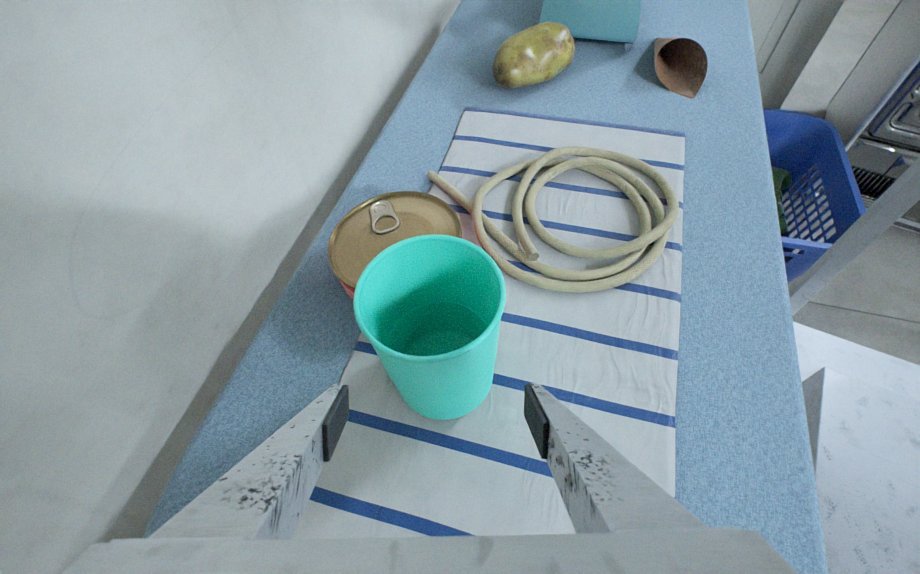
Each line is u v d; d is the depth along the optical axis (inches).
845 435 31.47
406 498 10.16
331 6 16.46
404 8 22.30
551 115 18.17
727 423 10.87
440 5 26.89
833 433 31.58
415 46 24.57
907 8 53.82
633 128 17.22
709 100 18.24
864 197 56.94
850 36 84.18
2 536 9.30
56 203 8.99
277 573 2.40
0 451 8.94
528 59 18.08
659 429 10.73
